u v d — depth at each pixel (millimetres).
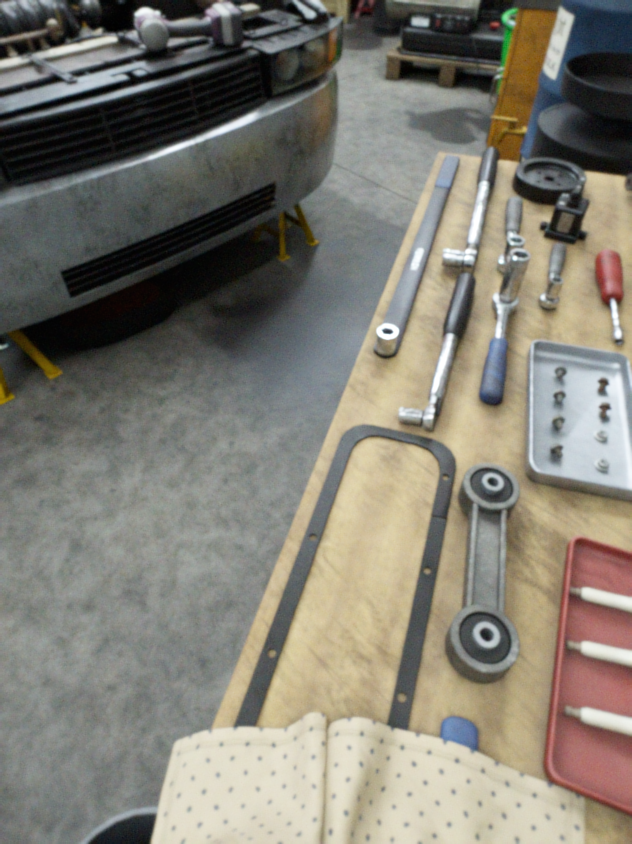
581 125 1463
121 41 1574
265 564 1348
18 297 1452
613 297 719
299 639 448
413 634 447
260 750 393
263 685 422
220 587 1309
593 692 419
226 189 1668
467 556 474
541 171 946
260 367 1801
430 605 464
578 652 438
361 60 3782
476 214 838
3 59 1740
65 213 1387
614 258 752
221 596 1295
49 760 1078
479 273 781
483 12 3471
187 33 1496
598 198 921
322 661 437
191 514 1440
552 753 382
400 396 625
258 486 1497
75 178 1374
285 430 1626
